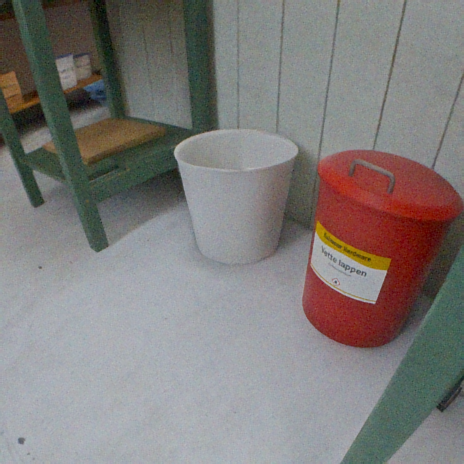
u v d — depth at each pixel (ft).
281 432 2.006
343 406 2.101
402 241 1.561
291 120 2.278
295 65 1.886
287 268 2.713
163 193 3.347
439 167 1.834
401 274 1.753
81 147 2.534
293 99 2.121
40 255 2.828
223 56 2.132
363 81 1.710
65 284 2.605
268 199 2.222
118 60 2.760
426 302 2.601
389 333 2.232
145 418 2.022
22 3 1.023
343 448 1.968
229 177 1.984
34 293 2.561
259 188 2.100
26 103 4.398
